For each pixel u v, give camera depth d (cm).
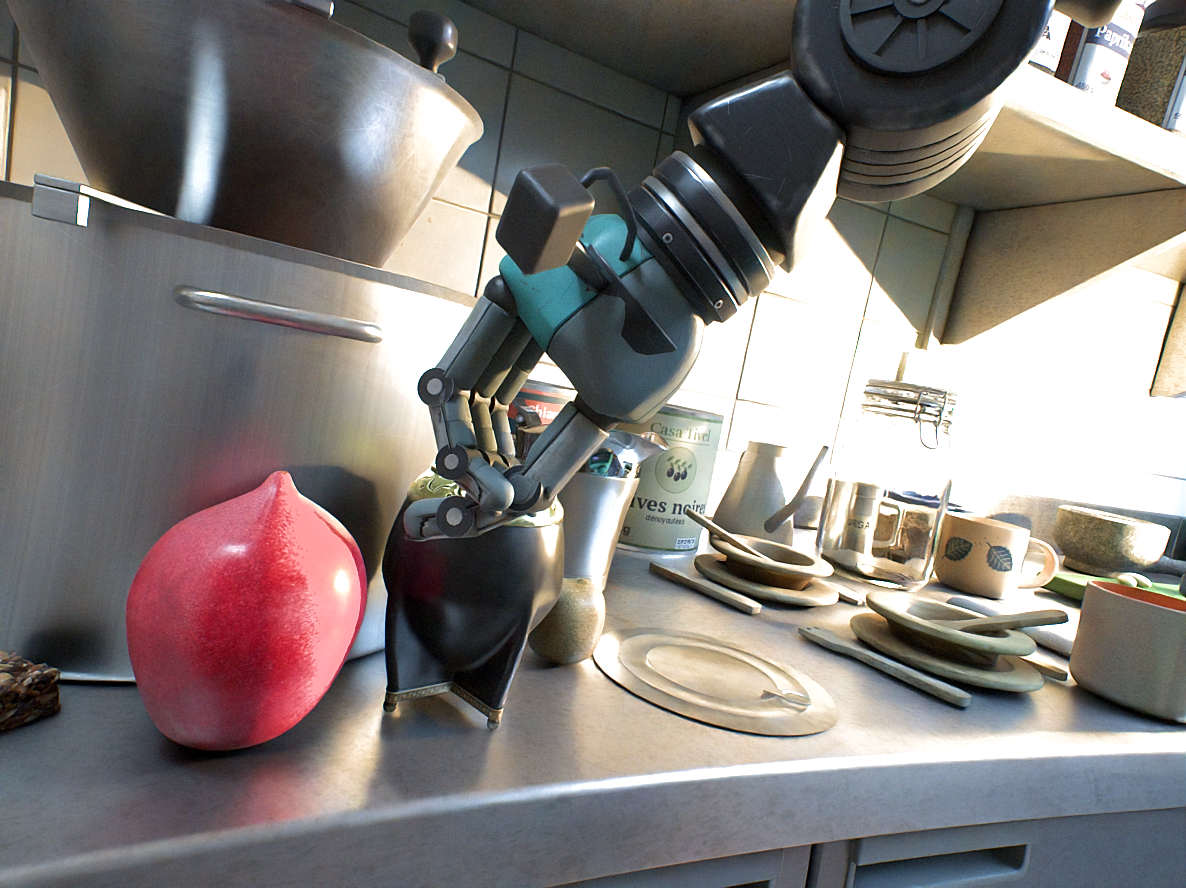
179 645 29.1
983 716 54.1
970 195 119.8
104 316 34.7
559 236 22.4
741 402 112.9
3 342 35.1
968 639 58.7
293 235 42.3
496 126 89.8
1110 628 63.0
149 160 39.9
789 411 117.4
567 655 45.9
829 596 72.8
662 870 39.9
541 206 21.6
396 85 40.8
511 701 41.3
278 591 29.8
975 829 51.4
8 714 32.2
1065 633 82.0
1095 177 105.5
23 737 32.0
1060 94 80.9
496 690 37.5
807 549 103.0
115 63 38.1
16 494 35.4
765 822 40.3
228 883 28.2
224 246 35.2
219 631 29.1
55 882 25.8
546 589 37.5
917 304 126.1
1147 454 160.9
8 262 34.9
